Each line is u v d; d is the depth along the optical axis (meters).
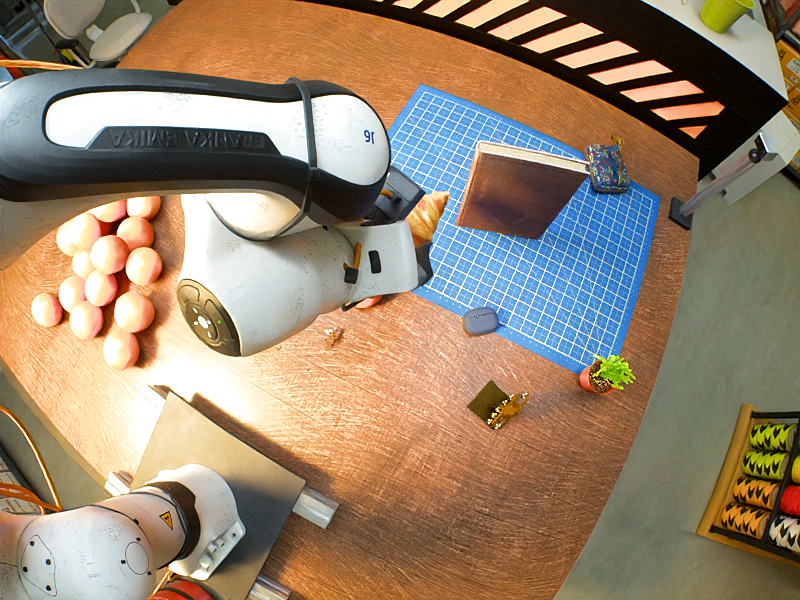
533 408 0.636
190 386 0.648
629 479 1.331
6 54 1.206
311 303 0.302
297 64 0.820
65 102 0.106
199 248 0.250
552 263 0.692
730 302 1.495
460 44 0.830
